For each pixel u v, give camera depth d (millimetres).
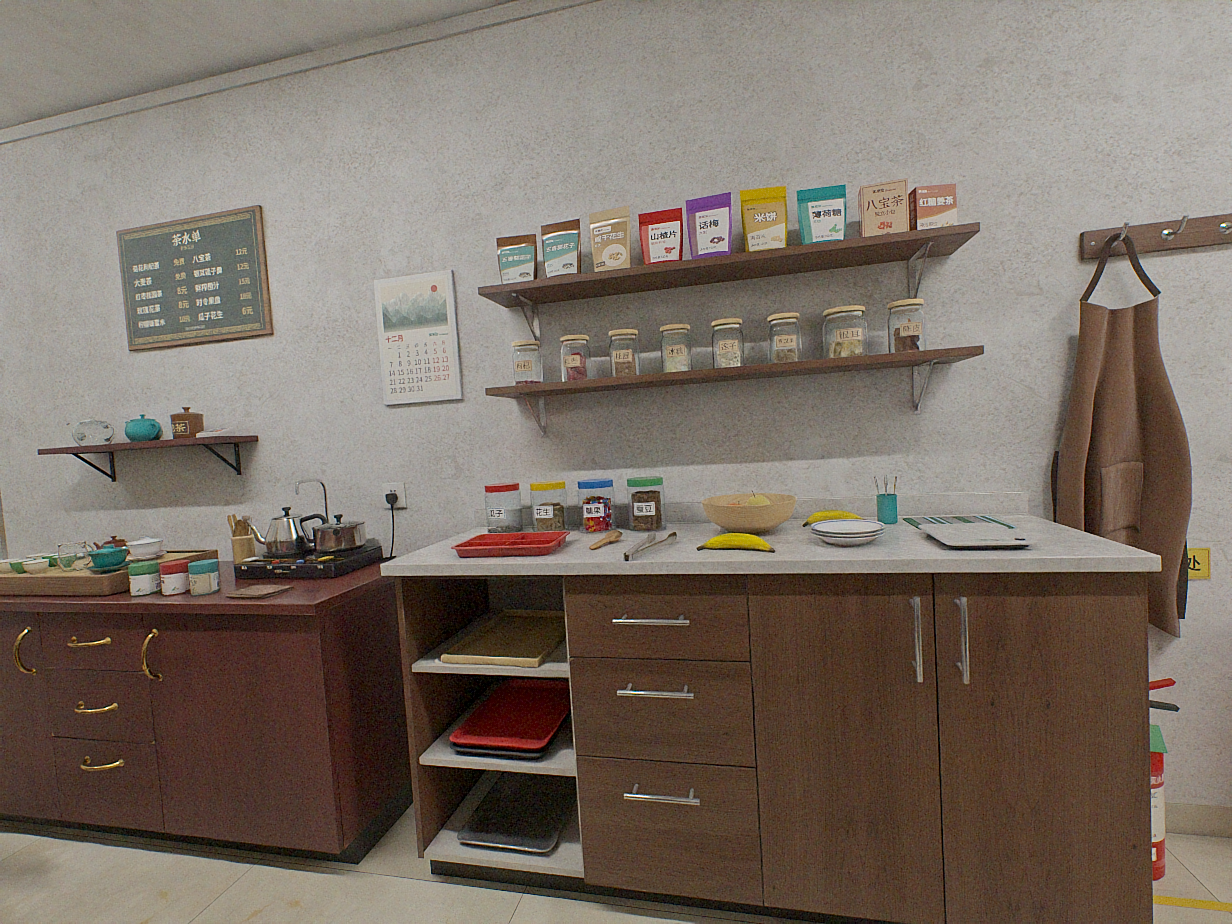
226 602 1468
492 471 1818
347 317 1900
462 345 1814
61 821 1758
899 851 1149
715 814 1229
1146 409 1382
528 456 1788
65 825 1756
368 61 1826
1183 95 1360
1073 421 1399
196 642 1516
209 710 1521
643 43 1632
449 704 1574
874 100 1509
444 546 1536
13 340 2238
